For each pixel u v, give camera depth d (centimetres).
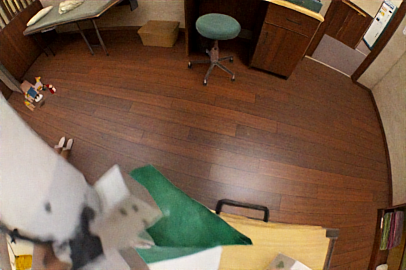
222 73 151.3
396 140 91.0
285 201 98.4
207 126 125.8
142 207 14.3
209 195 102.9
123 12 170.5
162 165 112.3
